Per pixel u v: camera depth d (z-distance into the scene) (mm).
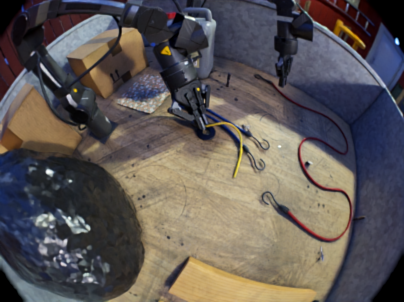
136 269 161
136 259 171
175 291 176
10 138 105
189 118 309
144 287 199
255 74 509
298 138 369
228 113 404
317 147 355
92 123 301
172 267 228
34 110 168
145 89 453
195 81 291
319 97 446
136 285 199
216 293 174
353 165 321
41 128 206
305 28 181
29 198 63
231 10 344
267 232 259
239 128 371
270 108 419
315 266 196
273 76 513
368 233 135
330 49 253
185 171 326
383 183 144
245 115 402
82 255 92
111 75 410
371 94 218
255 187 307
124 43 367
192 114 320
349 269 125
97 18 378
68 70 431
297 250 229
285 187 304
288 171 323
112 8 108
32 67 93
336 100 391
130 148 353
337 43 211
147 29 165
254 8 298
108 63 368
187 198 298
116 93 460
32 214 57
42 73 122
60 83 166
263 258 232
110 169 325
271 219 272
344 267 152
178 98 277
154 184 311
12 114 105
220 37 478
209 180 316
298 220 257
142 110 406
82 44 386
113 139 366
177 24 184
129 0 111
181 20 191
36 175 86
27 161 80
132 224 219
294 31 215
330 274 165
